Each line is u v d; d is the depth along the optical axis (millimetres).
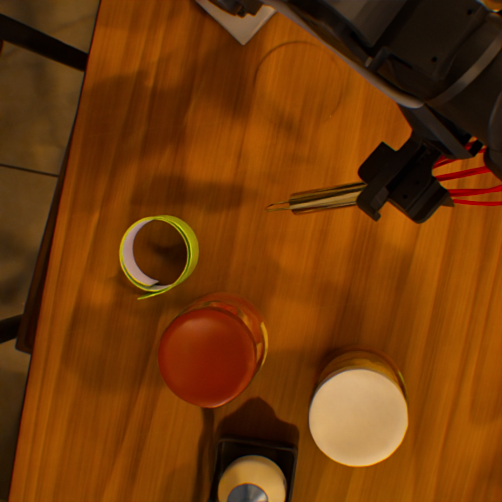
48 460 906
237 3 738
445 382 861
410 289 859
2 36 914
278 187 866
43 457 907
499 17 485
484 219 848
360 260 862
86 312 893
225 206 872
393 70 508
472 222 849
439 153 602
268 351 876
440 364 860
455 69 476
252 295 875
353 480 875
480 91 467
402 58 486
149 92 873
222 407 884
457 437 862
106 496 902
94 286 890
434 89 490
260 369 878
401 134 851
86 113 881
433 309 858
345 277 864
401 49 483
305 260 867
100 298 890
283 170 864
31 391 904
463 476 864
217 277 877
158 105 873
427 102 500
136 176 879
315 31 500
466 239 851
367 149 855
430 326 859
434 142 594
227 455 883
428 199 609
